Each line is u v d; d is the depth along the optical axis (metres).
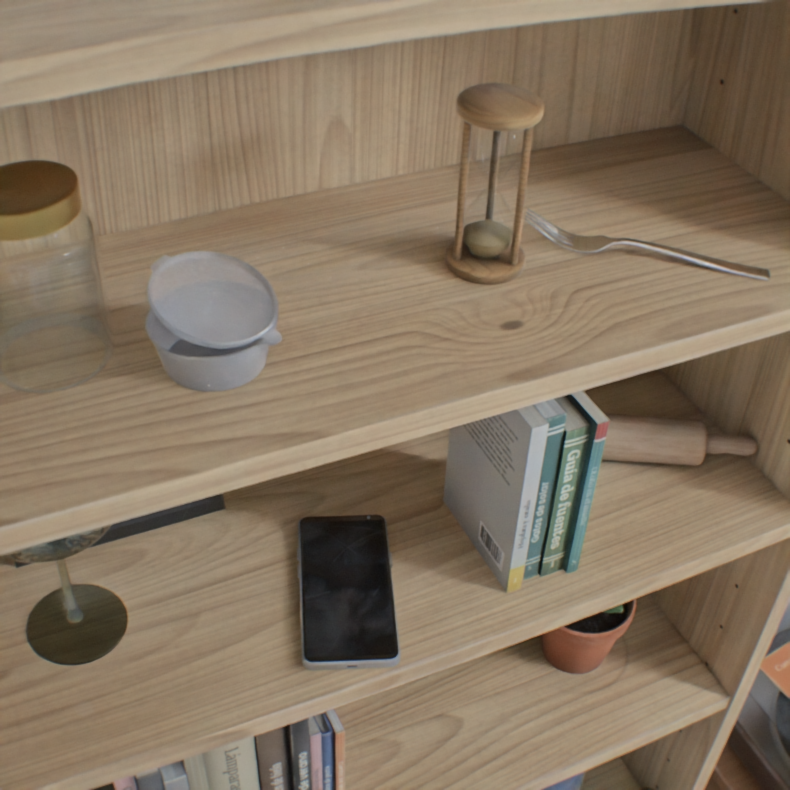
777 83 0.830
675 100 0.936
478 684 1.118
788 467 0.941
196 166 0.784
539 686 1.117
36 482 0.588
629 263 0.773
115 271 0.747
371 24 0.472
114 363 0.670
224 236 0.785
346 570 0.866
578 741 1.066
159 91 0.735
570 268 0.765
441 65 0.817
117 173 0.760
